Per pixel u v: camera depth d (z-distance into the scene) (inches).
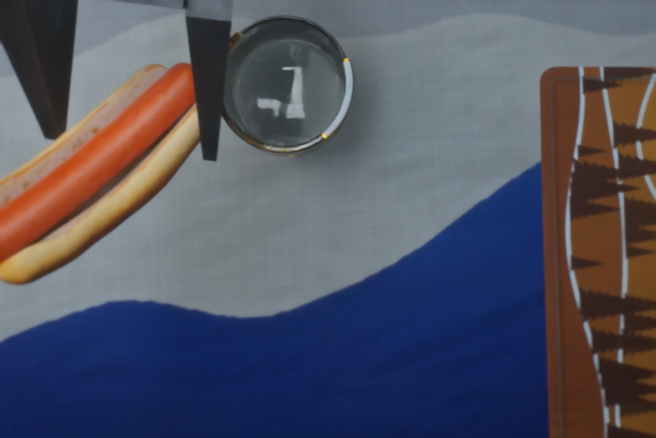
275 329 32.76
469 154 33.23
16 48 22.41
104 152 23.25
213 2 21.01
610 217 32.88
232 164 33.27
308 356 32.67
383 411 32.49
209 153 23.65
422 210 33.07
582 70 33.34
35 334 32.83
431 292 32.82
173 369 32.68
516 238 32.96
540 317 32.71
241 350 32.71
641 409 32.31
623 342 32.50
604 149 33.09
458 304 32.78
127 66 33.62
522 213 33.03
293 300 32.84
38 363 32.74
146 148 24.66
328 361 32.65
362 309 32.79
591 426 32.27
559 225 32.87
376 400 32.52
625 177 32.99
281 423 32.48
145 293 32.91
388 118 33.37
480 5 33.69
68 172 22.92
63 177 22.84
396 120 33.36
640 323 32.56
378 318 32.76
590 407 32.33
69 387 32.66
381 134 33.32
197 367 32.67
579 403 32.34
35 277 22.31
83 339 32.80
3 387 32.68
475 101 33.39
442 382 32.55
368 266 32.92
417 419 32.45
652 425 32.26
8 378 32.71
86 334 32.81
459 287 32.83
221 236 33.06
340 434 32.43
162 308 32.86
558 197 32.95
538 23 33.62
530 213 33.03
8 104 33.54
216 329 32.78
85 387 32.65
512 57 33.52
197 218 33.12
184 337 32.77
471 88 33.43
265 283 32.90
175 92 23.93
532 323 32.70
